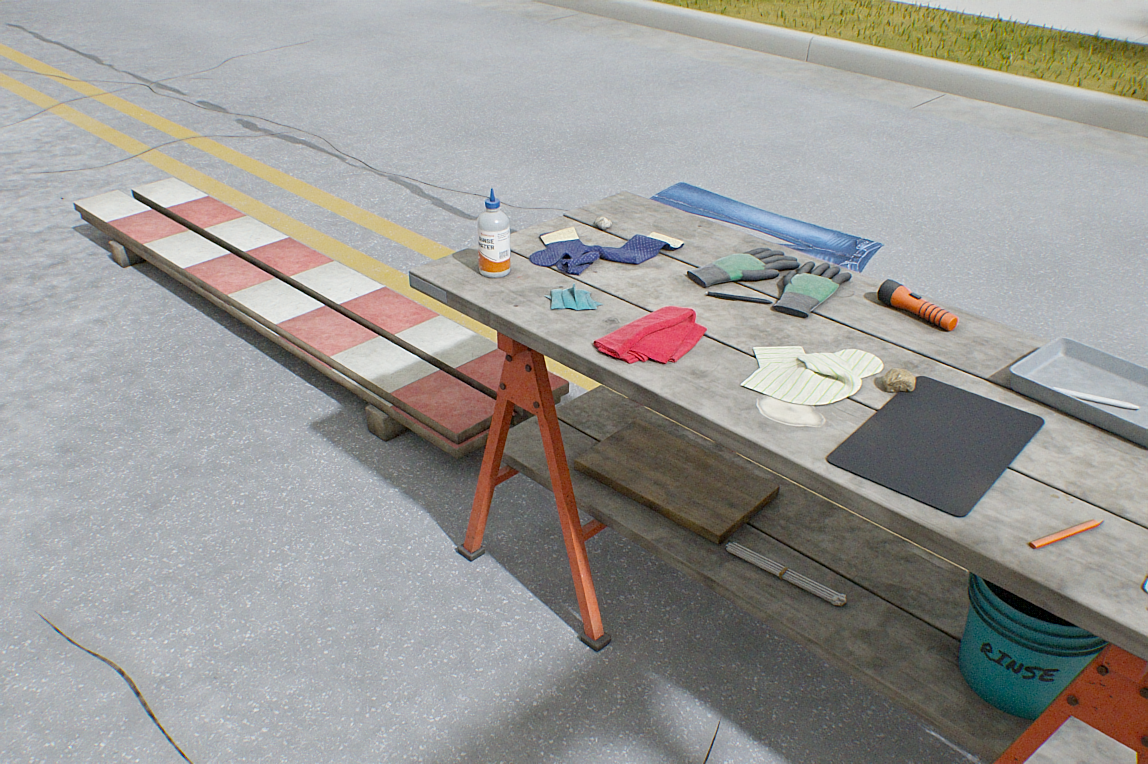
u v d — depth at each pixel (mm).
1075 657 1796
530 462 2561
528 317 2144
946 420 1821
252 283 3710
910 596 2168
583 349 2033
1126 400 1878
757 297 2227
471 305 2211
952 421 1818
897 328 2112
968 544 1547
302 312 3525
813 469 1706
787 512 2401
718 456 2587
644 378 1942
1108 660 1462
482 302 2199
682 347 2029
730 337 2078
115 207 4298
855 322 2132
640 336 2007
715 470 2486
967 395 1891
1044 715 1628
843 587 2190
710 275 2271
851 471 1693
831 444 1764
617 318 2142
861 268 4225
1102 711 1547
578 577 2402
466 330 3425
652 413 2750
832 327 2115
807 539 2320
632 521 2370
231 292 3649
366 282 3722
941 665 2007
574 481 2496
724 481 2449
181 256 3898
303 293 3646
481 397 3078
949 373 1965
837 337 2080
